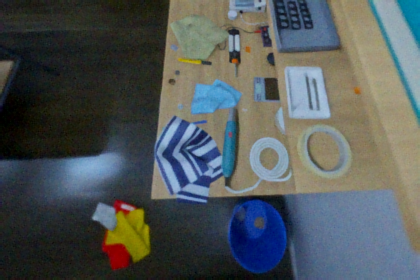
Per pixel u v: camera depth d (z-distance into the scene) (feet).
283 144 2.514
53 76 5.529
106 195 4.395
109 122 5.027
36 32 6.112
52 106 5.192
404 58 0.655
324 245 2.619
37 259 3.961
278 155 2.464
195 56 2.934
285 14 1.926
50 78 5.506
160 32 6.105
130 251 3.963
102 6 6.514
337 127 1.535
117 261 3.917
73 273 3.876
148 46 5.908
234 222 4.192
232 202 4.340
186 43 3.079
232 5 3.297
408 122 0.604
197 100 2.706
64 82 5.458
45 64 5.677
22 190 4.436
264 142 2.512
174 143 2.511
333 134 1.455
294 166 1.427
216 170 2.395
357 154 1.458
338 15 0.817
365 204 1.827
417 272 1.346
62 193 4.417
